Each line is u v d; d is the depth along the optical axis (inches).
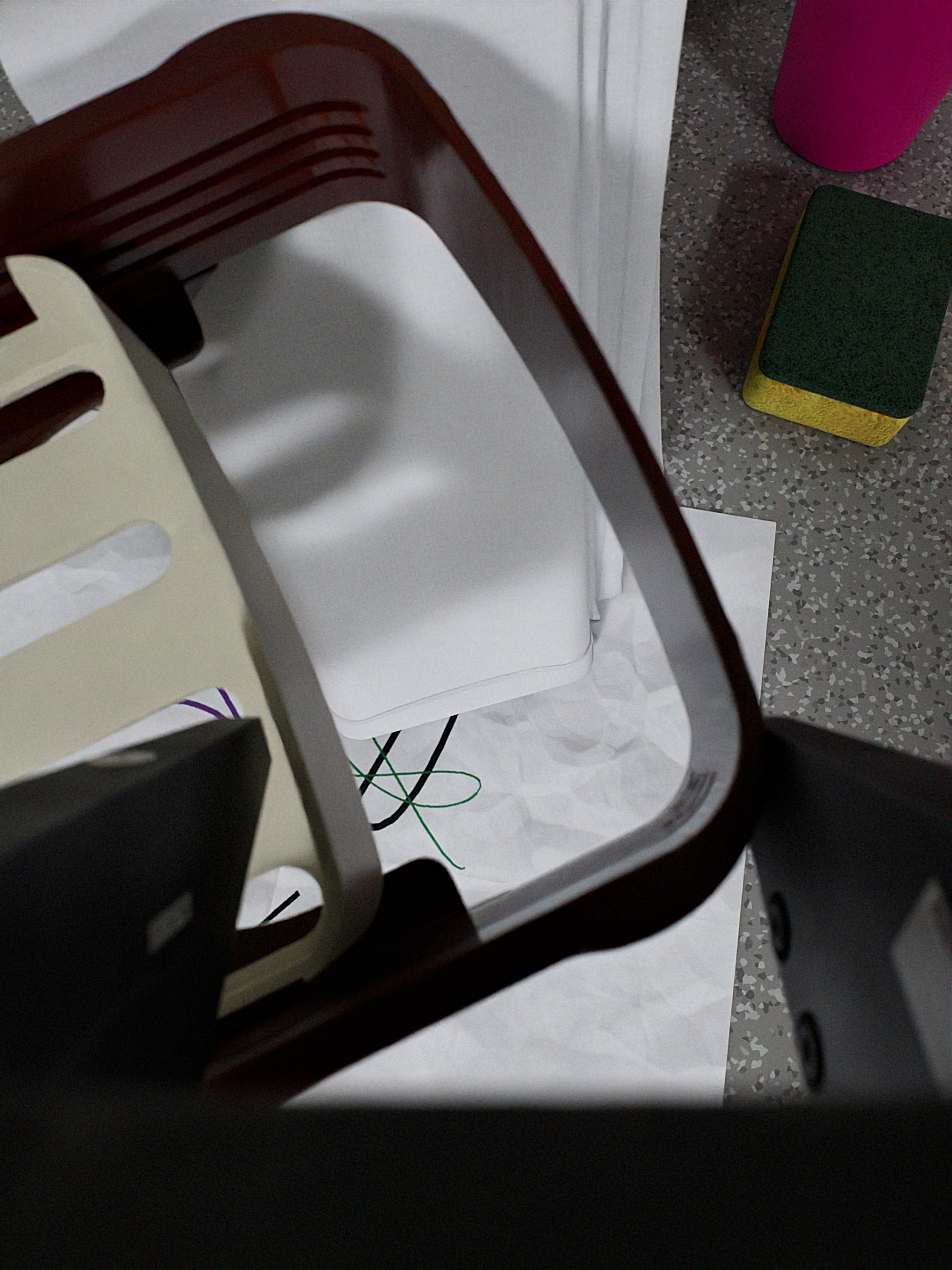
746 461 15.00
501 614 11.82
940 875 2.82
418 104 5.26
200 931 4.07
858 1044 3.46
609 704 13.80
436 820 13.29
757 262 16.10
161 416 5.42
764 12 17.73
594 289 9.10
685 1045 12.46
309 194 6.49
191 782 3.95
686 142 16.83
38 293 5.87
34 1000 2.61
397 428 9.36
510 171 7.56
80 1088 2.89
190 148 5.68
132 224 6.02
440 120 5.18
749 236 16.25
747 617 14.20
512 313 5.97
